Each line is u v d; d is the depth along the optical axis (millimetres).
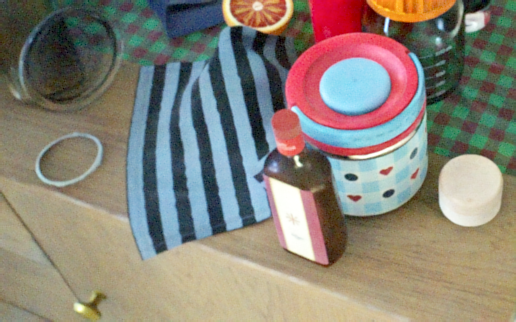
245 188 768
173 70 865
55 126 823
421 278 706
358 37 718
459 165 736
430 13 735
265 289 778
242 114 801
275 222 685
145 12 926
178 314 931
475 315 683
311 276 709
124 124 822
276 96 818
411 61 698
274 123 590
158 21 916
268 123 809
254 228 741
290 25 907
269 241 732
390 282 704
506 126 810
